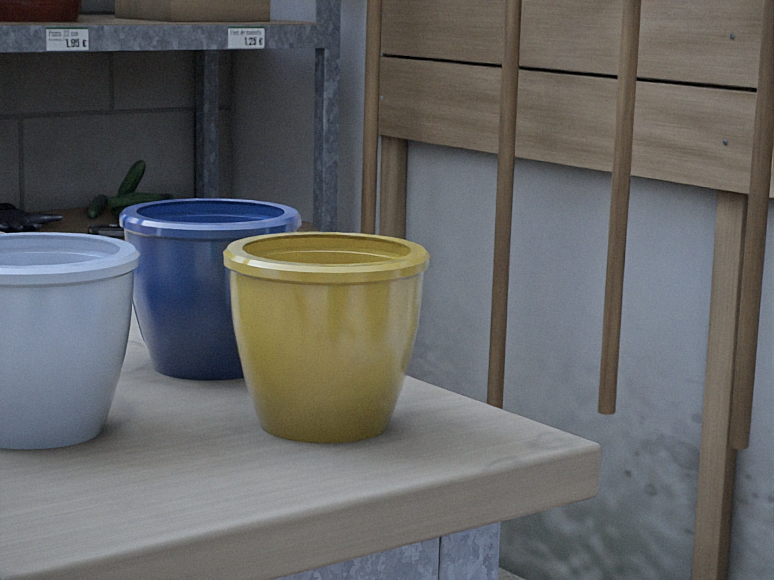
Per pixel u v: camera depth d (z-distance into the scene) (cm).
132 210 76.6
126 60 319.8
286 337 64.3
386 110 285.1
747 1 216.2
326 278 63.1
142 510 57.5
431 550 66.1
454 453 65.2
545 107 251.1
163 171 329.6
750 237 205.5
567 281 257.8
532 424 69.7
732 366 227.9
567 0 244.5
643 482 248.5
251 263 64.2
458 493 62.4
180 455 64.0
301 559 58.1
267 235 70.3
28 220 290.6
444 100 271.4
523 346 268.4
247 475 61.7
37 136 310.9
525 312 267.0
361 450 65.3
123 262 64.0
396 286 64.7
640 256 243.9
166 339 75.2
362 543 59.8
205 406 71.3
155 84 324.9
